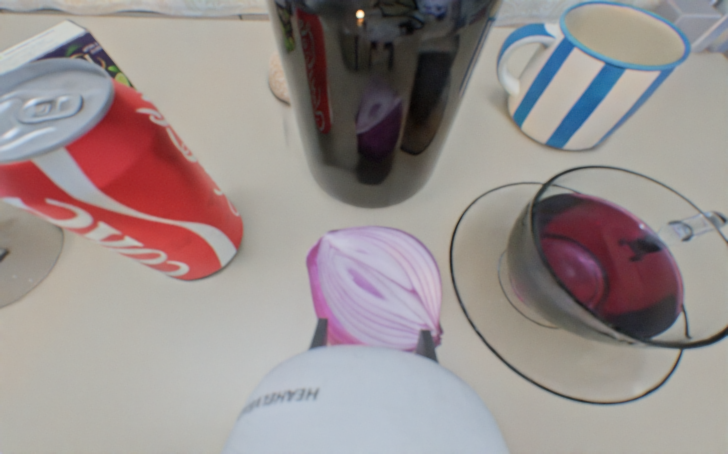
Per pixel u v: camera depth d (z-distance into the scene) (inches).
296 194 8.71
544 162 9.34
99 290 7.31
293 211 8.43
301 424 2.32
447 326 6.94
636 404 6.21
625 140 9.81
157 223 4.94
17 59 7.21
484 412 2.83
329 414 2.36
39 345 6.70
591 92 7.67
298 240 7.99
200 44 12.27
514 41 8.22
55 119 3.78
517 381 6.40
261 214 8.37
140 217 4.63
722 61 11.90
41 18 13.14
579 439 5.92
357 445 2.12
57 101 3.89
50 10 18.88
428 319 5.52
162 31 12.71
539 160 9.38
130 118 4.07
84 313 7.04
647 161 9.38
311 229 8.15
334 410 2.38
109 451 5.79
